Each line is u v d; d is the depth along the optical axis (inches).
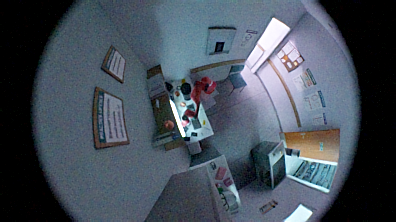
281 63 49.50
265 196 34.05
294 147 50.92
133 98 20.62
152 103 33.63
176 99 58.28
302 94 37.71
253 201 36.72
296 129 51.56
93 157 4.44
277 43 38.19
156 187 13.23
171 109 32.95
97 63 7.23
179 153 44.33
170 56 37.73
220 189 33.98
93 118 6.16
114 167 7.05
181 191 13.08
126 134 12.92
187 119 39.31
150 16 13.61
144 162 15.02
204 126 54.35
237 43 39.48
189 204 8.59
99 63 7.77
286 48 34.34
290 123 60.46
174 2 11.41
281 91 64.78
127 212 3.52
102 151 6.32
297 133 47.20
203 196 10.08
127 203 4.76
